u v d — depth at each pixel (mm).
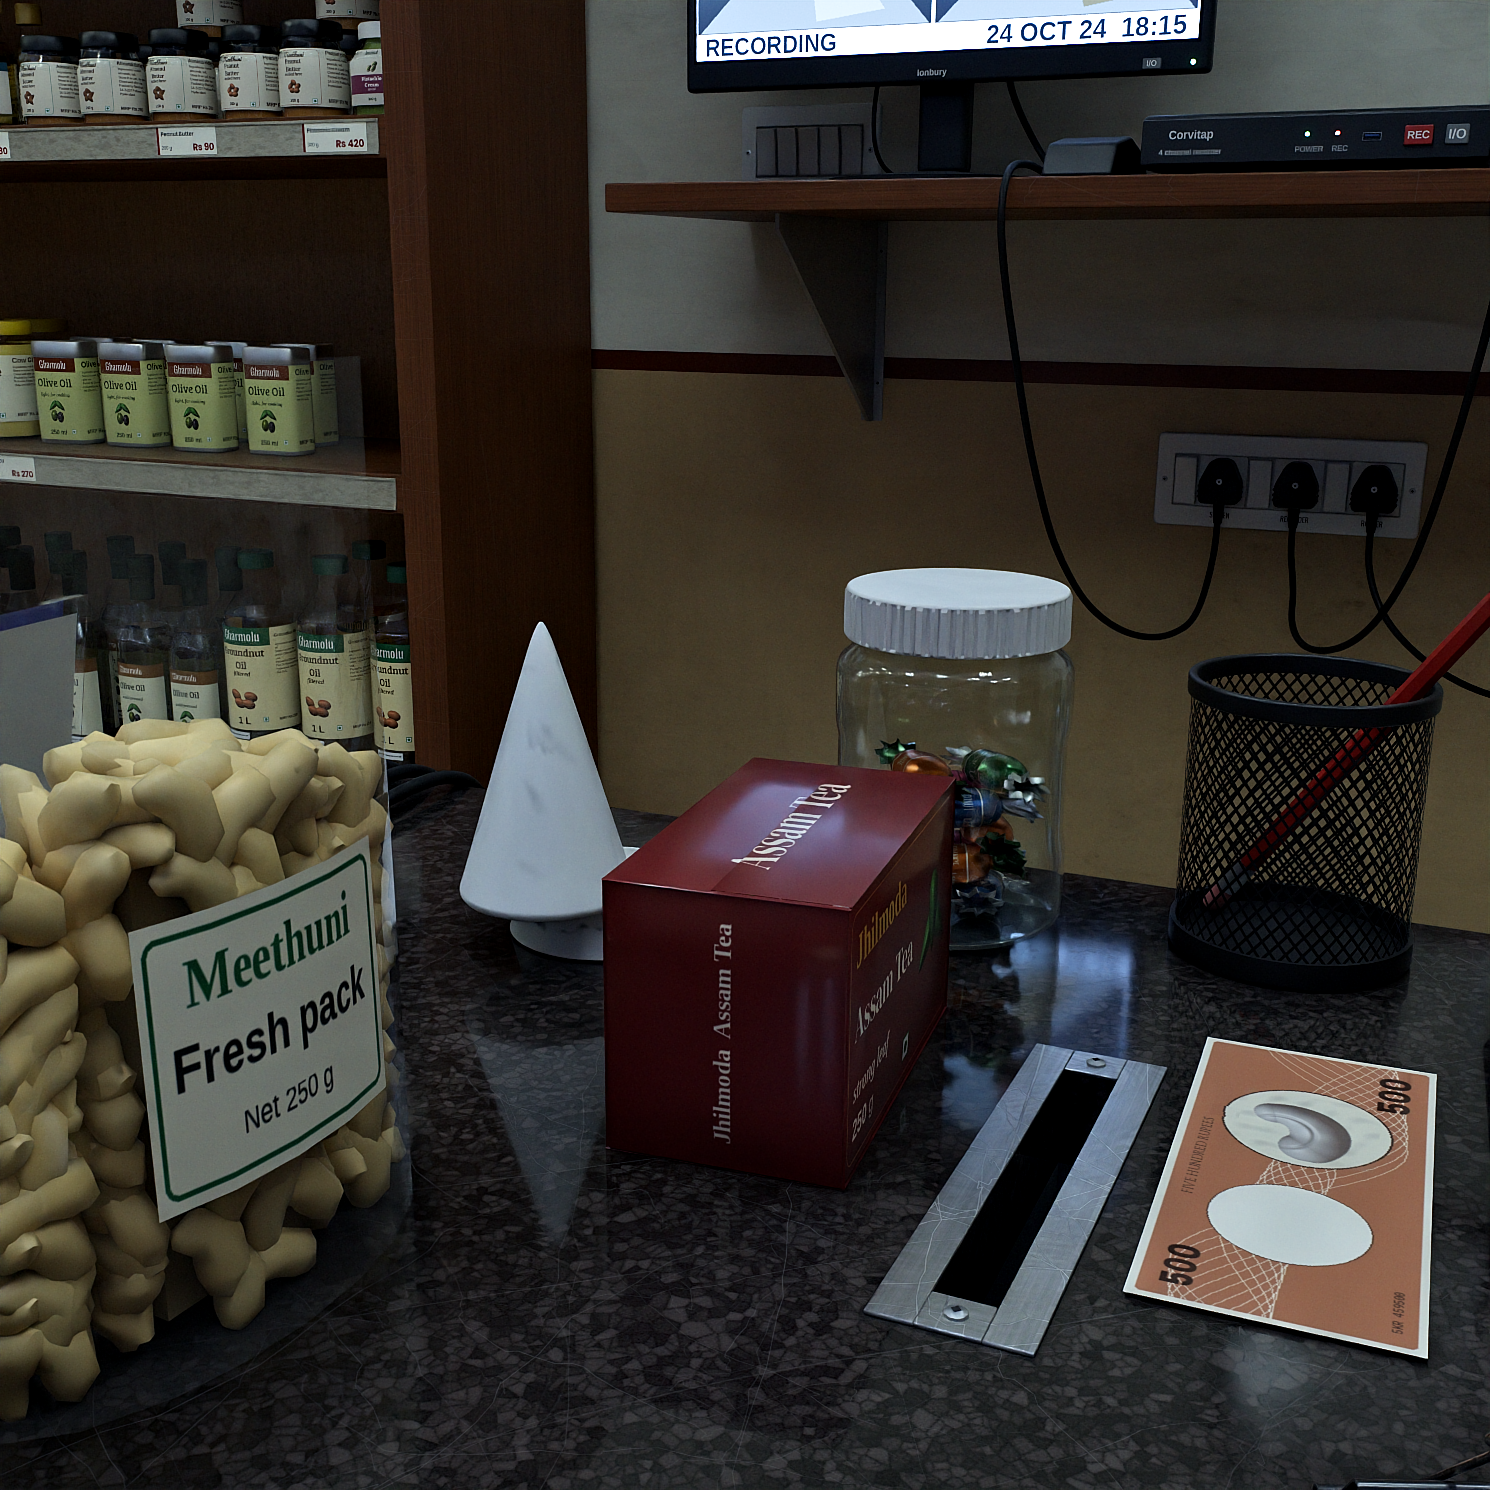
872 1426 358
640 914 447
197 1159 357
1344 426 1672
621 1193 447
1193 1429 358
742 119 1834
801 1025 440
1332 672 620
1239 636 1761
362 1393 367
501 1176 455
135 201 2173
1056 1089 509
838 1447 351
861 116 1781
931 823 512
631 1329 390
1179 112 1664
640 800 2101
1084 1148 469
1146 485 1762
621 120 1897
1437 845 1732
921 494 1861
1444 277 1606
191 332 2187
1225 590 1755
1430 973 591
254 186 2096
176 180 2129
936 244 1790
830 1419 360
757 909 436
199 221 2141
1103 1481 342
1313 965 571
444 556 1740
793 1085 445
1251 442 1703
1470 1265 418
